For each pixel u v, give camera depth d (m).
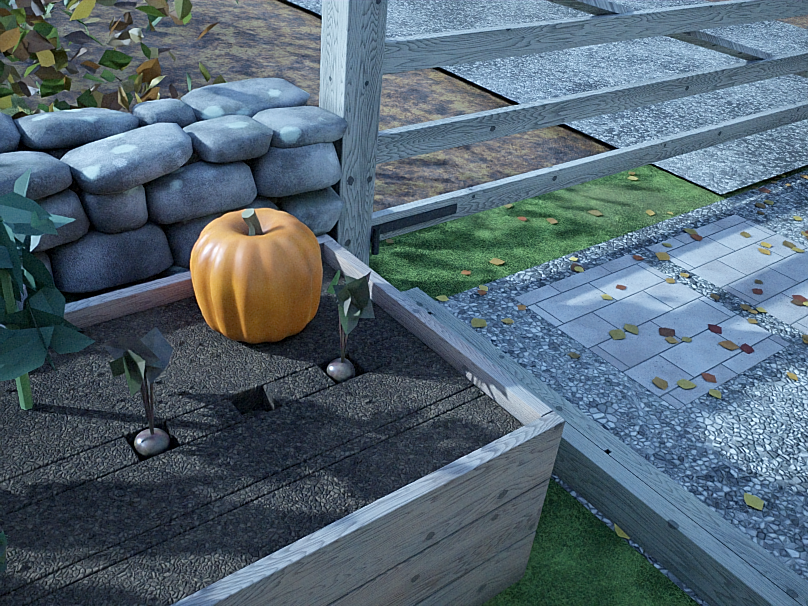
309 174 2.285
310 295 1.744
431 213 2.862
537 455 1.581
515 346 2.651
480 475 1.475
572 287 3.008
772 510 2.111
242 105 2.373
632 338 2.747
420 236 3.261
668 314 2.902
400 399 1.670
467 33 2.555
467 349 1.759
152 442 1.485
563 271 3.113
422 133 2.648
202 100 2.373
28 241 1.461
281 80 2.520
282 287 1.672
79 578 1.239
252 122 2.213
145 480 1.419
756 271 3.244
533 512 1.706
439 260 3.104
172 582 1.245
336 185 2.490
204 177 2.097
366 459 1.512
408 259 3.090
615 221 3.541
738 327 2.867
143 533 1.321
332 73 2.331
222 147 2.090
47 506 1.351
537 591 1.829
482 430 1.610
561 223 3.477
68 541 1.294
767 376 2.629
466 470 1.440
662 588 1.866
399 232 2.816
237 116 2.252
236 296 1.668
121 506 1.365
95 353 1.713
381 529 1.351
